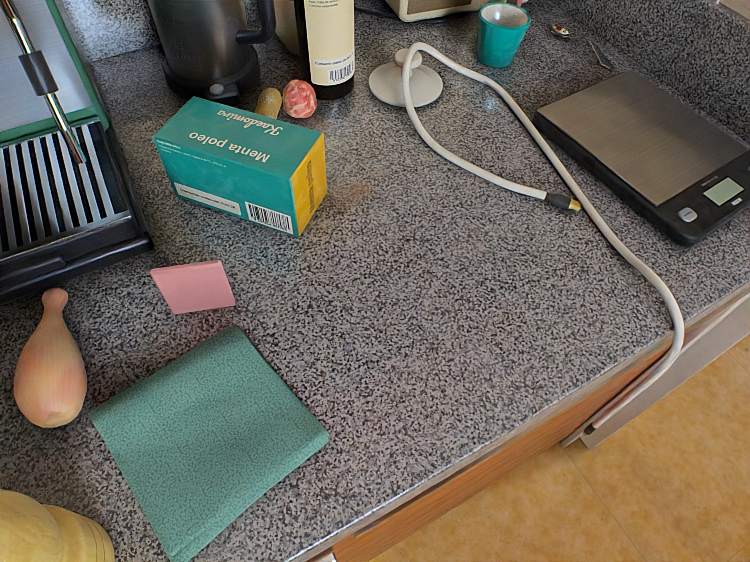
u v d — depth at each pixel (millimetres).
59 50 402
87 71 449
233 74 535
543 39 653
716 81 553
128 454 327
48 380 320
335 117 545
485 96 577
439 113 555
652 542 1092
